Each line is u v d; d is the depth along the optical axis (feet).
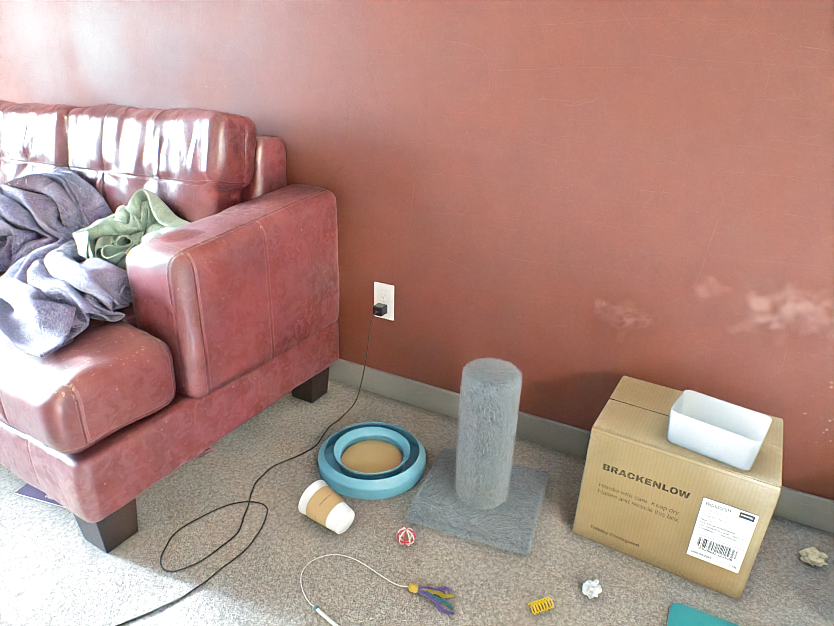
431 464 4.955
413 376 5.774
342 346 6.114
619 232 4.313
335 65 5.018
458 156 4.745
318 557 3.938
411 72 4.695
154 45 5.997
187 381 4.158
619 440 3.762
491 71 4.374
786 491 4.292
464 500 4.376
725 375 4.276
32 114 5.784
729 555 3.578
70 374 3.430
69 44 6.672
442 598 3.621
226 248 4.148
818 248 3.701
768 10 3.405
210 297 4.083
